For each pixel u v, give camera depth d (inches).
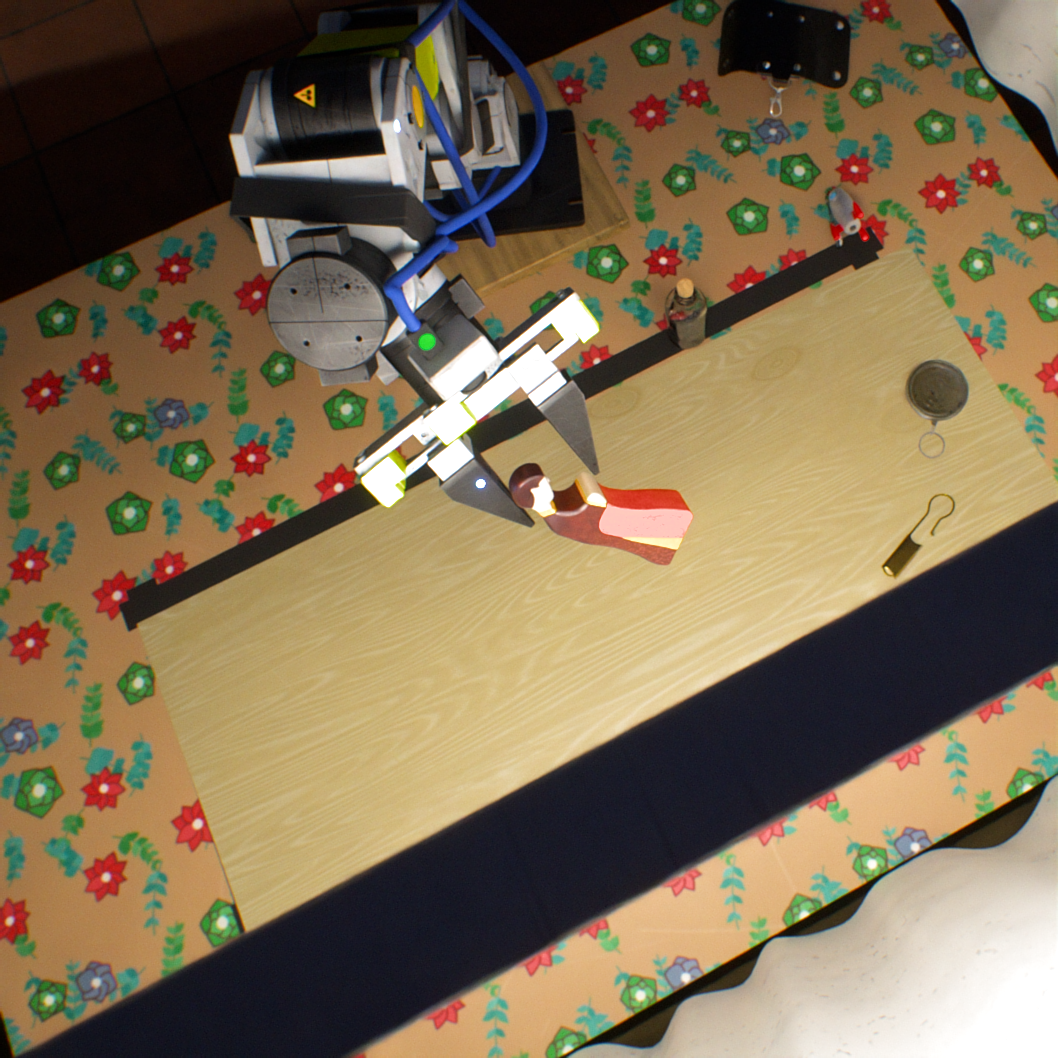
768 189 40.90
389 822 34.59
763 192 40.86
